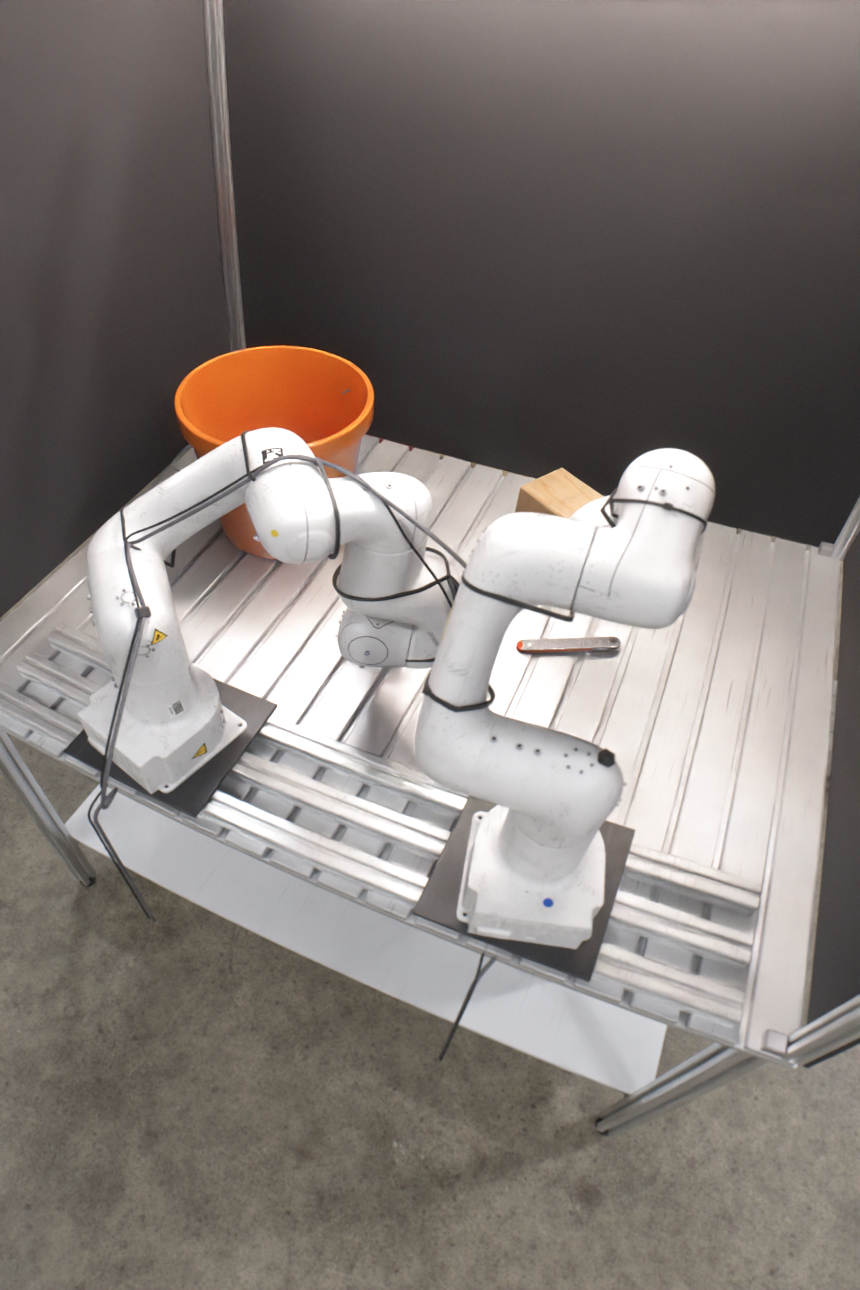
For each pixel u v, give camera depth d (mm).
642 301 1141
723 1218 926
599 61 1000
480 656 642
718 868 782
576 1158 1006
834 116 911
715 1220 925
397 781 860
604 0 958
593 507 780
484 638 641
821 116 918
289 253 1356
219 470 838
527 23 1013
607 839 784
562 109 1052
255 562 1208
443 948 1144
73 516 1194
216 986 1242
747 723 942
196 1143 1024
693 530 626
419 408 1409
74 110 998
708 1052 732
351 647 878
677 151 1016
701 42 936
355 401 1220
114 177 1101
